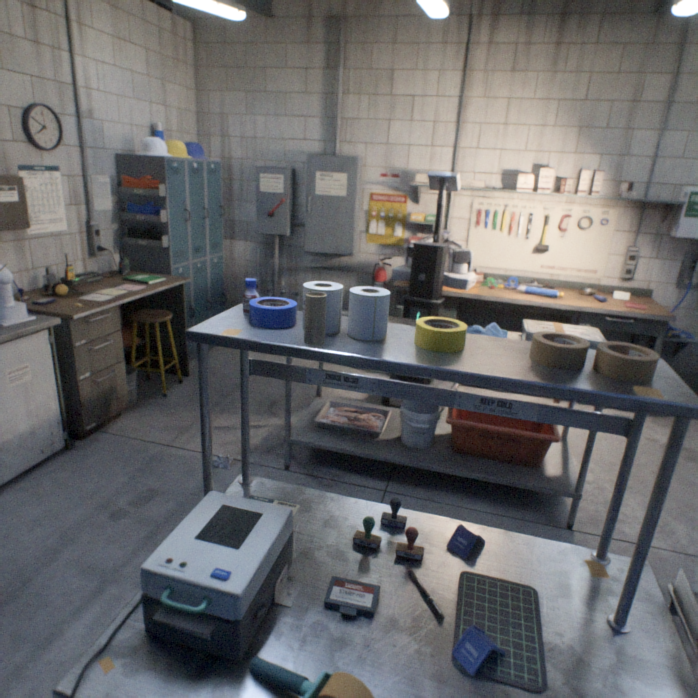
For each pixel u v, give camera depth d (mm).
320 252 4982
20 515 2616
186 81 4823
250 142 4997
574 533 2738
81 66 3623
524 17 4092
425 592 1141
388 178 4753
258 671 926
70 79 3548
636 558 1034
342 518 1383
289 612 1081
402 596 1140
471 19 4169
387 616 1086
